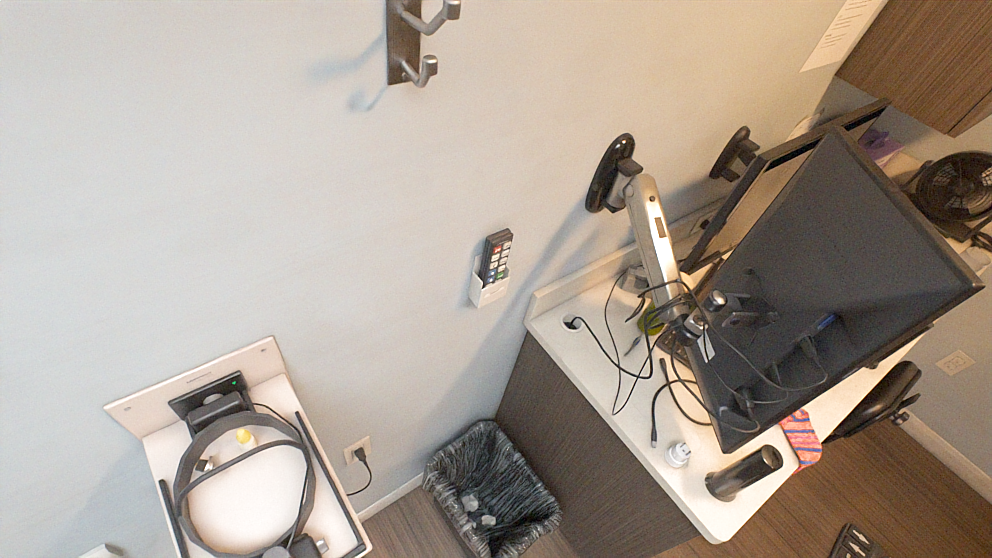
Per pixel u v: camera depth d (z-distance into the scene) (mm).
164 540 971
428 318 960
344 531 653
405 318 908
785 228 783
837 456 2135
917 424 2213
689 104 966
